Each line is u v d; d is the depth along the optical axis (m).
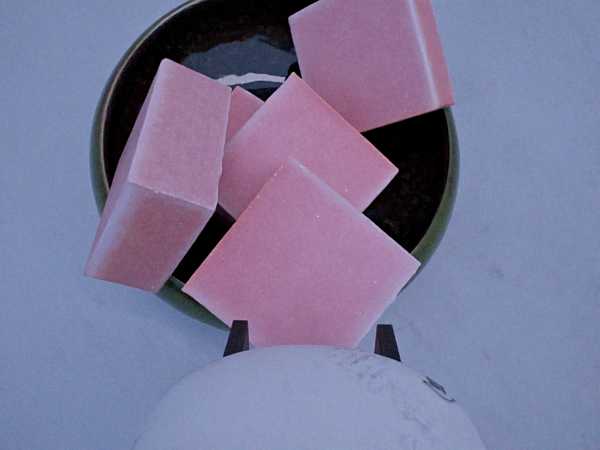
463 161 0.286
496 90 0.299
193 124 0.155
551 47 0.310
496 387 0.256
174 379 0.244
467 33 0.308
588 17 0.318
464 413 0.093
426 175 0.248
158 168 0.137
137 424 0.237
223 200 0.190
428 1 0.204
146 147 0.139
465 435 0.085
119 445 0.234
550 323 0.267
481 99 0.297
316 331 0.164
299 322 0.163
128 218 0.143
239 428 0.076
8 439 0.231
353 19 0.202
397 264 0.166
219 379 0.089
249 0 0.242
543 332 0.265
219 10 0.244
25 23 0.284
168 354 0.246
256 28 0.261
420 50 0.189
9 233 0.254
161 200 0.136
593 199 0.287
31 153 0.265
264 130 0.191
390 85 0.200
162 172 0.137
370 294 0.165
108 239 0.151
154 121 0.146
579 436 0.253
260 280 0.162
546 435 0.252
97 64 0.281
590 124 0.299
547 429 0.253
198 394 0.087
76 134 0.270
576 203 0.285
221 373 0.090
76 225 0.258
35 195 0.260
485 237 0.276
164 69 0.161
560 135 0.296
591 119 0.300
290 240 0.163
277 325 0.162
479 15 0.312
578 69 0.308
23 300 0.247
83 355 0.243
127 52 0.214
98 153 0.201
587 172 0.291
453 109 0.294
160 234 0.150
